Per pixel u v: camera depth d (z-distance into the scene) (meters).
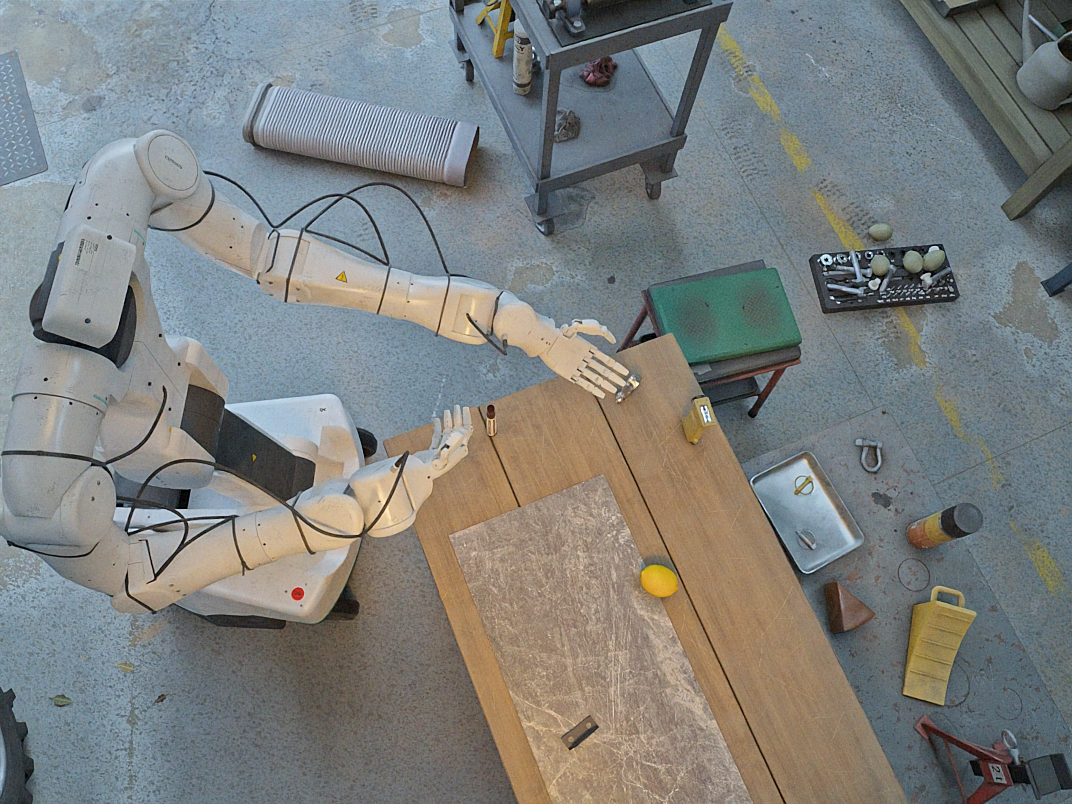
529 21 1.875
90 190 0.986
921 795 1.613
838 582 1.682
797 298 2.572
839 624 1.672
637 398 1.576
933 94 2.880
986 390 2.493
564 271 2.569
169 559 1.095
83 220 0.967
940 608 1.648
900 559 1.775
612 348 2.486
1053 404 2.487
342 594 2.111
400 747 2.082
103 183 0.991
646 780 1.345
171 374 1.198
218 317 2.466
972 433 2.443
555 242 2.603
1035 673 1.703
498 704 1.377
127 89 2.738
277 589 1.835
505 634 1.415
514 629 1.419
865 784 1.357
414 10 2.904
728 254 2.616
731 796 1.341
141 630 2.150
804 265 2.614
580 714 1.376
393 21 2.883
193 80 2.761
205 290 2.494
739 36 2.928
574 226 2.626
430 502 1.490
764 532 1.497
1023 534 2.342
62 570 1.003
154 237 2.549
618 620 1.431
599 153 2.366
